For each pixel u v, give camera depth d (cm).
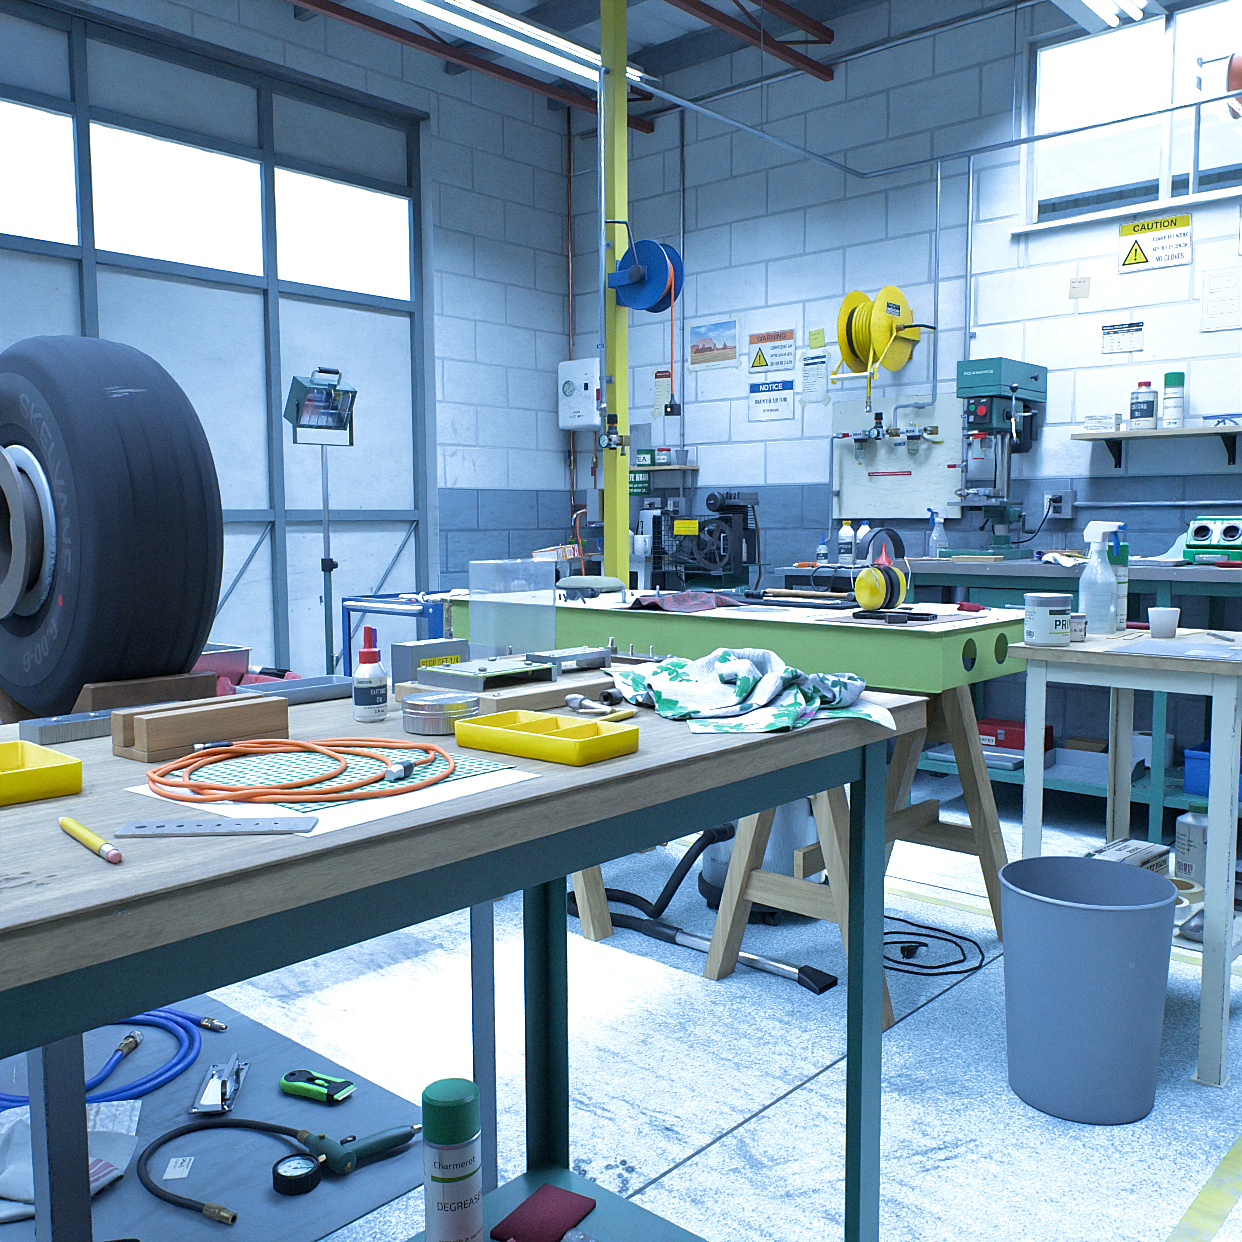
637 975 272.9
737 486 546.3
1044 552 422.9
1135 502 426.0
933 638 228.0
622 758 88.2
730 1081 221.5
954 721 296.8
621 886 338.7
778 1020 248.2
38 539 125.6
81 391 119.8
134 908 57.0
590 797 80.9
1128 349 425.6
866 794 114.7
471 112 553.0
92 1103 171.2
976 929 302.2
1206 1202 181.7
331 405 384.0
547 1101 154.0
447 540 556.9
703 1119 207.6
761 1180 188.4
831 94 499.0
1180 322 413.7
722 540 486.1
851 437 500.8
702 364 554.4
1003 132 450.9
